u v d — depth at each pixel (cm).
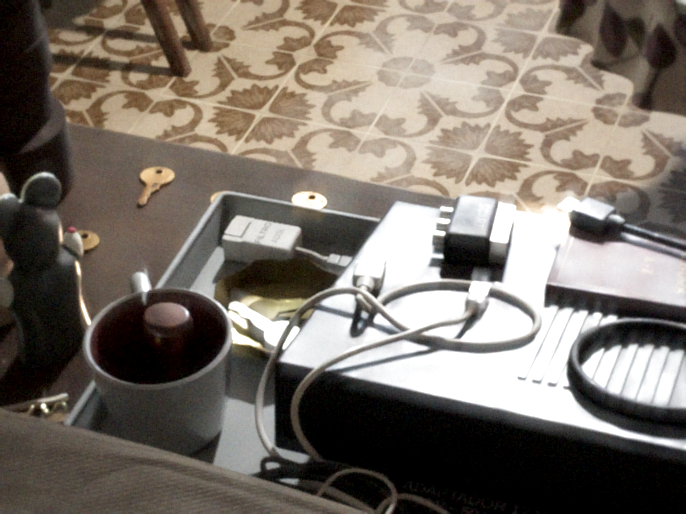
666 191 254.2
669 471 73.1
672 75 159.1
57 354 94.3
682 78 159.0
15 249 89.1
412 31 295.5
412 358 78.8
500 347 79.7
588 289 83.4
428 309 83.1
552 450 74.8
